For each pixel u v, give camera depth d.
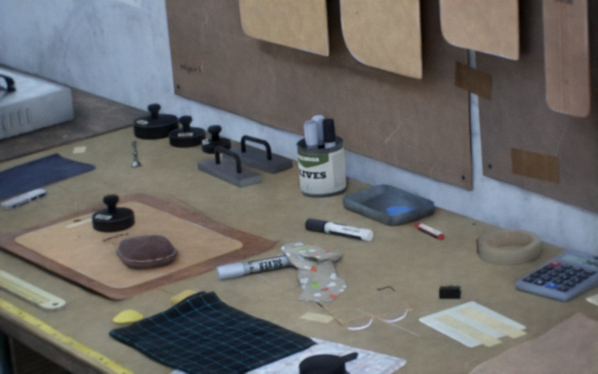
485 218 2.906
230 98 3.450
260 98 3.360
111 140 3.512
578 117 2.651
